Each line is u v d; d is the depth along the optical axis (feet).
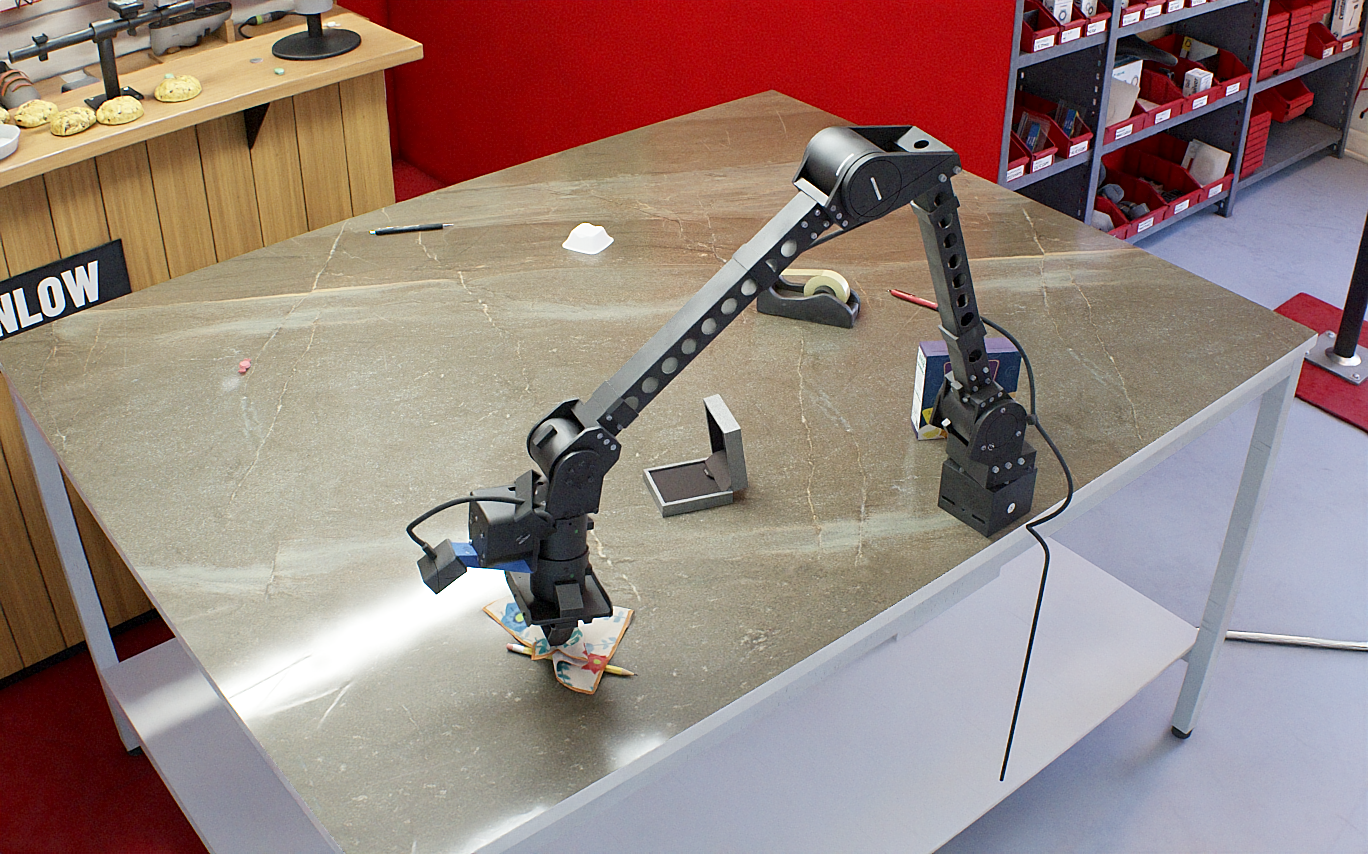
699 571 5.354
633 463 5.934
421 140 15.449
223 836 6.862
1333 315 13.181
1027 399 6.392
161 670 7.868
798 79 10.560
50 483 7.117
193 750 7.354
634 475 5.863
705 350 6.707
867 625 5.141
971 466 5.468
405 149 15.819
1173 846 7.836
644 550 5.454
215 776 7.206
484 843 4.232
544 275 7.321
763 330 6.872
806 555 5.442
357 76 8.054
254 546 5.419
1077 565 8.828
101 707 8.614
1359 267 11.887
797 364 6.613
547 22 12.776
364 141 8.813
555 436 4.506
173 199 8.053
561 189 8.222
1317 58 15.290
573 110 12.978
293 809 7.046
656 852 6.902
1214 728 8.638
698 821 7.079
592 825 7.042
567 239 7.672
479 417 6.207
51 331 6.823
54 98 7.654
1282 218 15.130
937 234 4.758
